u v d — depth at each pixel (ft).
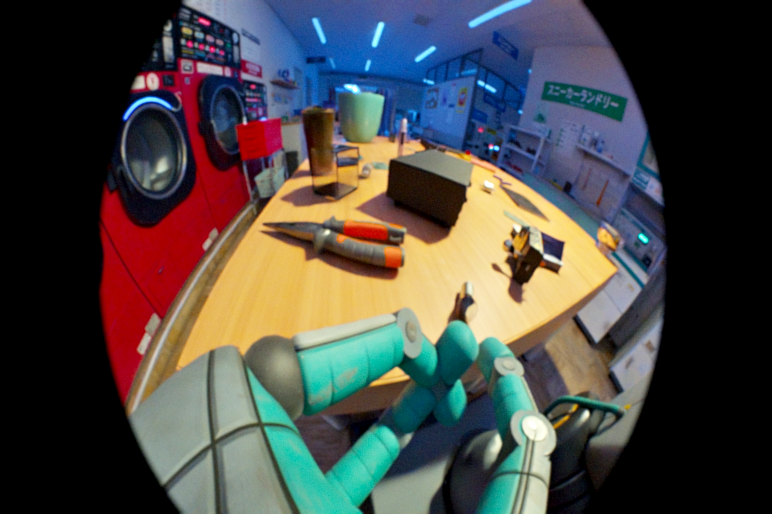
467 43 7.152
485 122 10.916
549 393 2.245
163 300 1.944
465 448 0.614
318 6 5.170
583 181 3.889
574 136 3.892
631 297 1.654
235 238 4.697
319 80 19.412
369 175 1.397
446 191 0.800
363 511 1.002
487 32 5.308
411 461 0.641
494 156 12.651
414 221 0.946
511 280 0.680
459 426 0.757
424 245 0.790
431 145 2.678
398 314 0.203
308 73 12.525
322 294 0.533
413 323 0.215
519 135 6.860
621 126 1.847
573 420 0.206
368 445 0.199
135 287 1.237
